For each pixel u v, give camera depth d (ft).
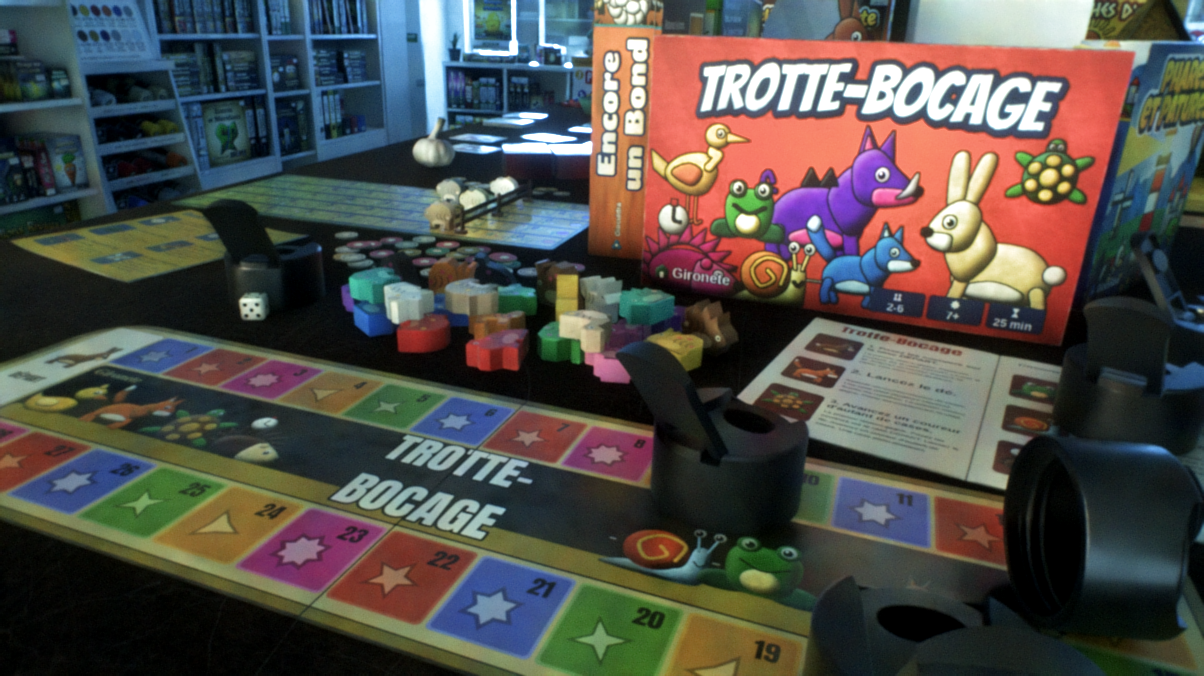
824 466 1.289
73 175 8.782
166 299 1.965
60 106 8.810
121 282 2.077
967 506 1.191
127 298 1.964
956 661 0.534
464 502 1.166
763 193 1.966
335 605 0.956
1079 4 3.210
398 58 17.076
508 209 2.962
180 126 10.405
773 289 2.037
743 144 1.946
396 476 1.227
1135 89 1.863
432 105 21.391
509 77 18.941
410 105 18.813
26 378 1.514
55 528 1.082
